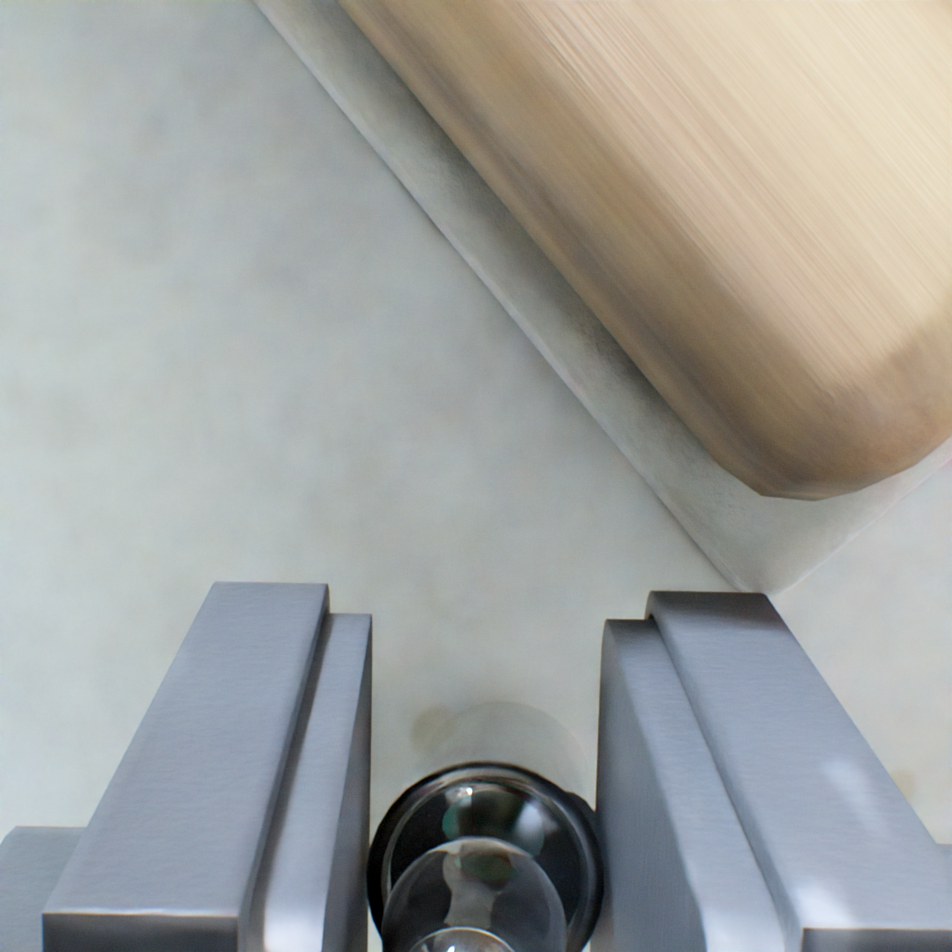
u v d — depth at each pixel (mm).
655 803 65
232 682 69
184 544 110
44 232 111
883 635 108
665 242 76
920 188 75
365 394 110
